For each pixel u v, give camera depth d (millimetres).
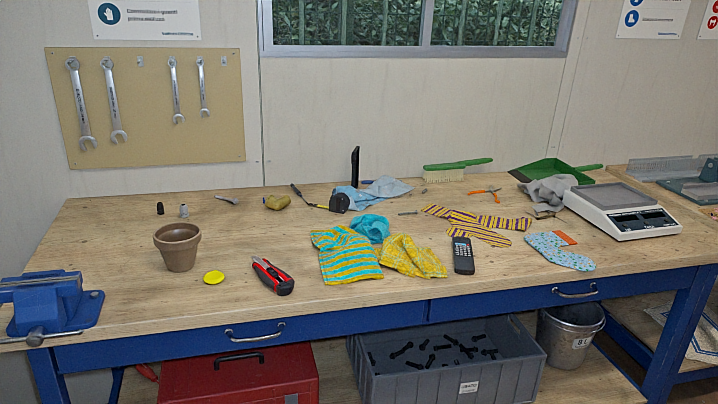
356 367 1838
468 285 1291
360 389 1789
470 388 1685
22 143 1535
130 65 1505
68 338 1069
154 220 1519
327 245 1385
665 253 1468
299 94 1686
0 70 1440
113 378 1856
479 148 1950
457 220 1590
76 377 1925
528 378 1728
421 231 1527
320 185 1812
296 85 1671
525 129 1967
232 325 1228
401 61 1727
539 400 1796
